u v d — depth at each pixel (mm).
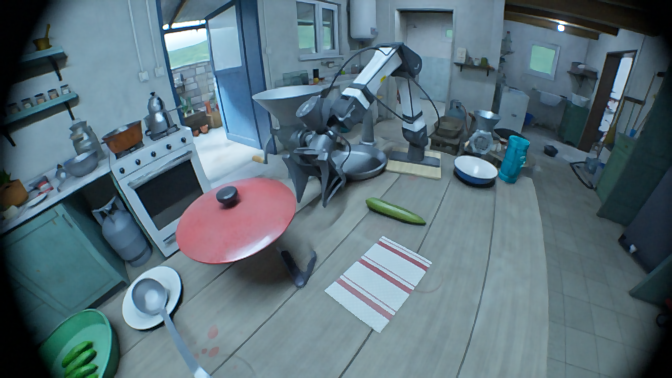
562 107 3638
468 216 580
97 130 1044
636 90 1407
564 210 1674
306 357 302
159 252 1305
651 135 921
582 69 2522
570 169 2400
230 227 316
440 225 558
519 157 621
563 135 3332
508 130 2613
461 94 3065
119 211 1148
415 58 552
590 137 2836
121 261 1214
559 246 1321
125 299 320
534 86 3657
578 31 2412
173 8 2037
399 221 579
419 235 533
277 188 418
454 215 587
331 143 522
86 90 884
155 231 1207
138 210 1074
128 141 945
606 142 2028
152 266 1286
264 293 405
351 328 347
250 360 288
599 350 617
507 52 2644
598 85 2353
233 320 349
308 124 494
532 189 675
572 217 1575
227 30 2219
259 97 642
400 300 388
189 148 1306
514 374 232
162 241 1274
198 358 274
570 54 2974
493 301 359
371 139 989
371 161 866
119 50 987
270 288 416
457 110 2991
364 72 537
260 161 784
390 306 379
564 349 705
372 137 1032
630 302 750
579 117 2902
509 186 697
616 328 667
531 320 305
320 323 356
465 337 310
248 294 401
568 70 3170
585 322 779
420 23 4680
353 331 342
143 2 967
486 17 2243
